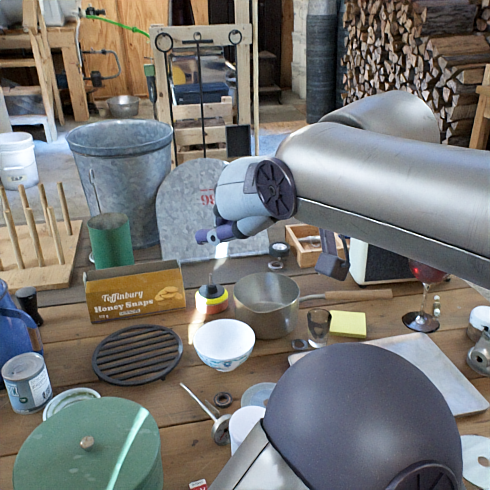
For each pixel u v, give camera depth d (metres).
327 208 0.306
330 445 0.216
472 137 3.025
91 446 0.712
